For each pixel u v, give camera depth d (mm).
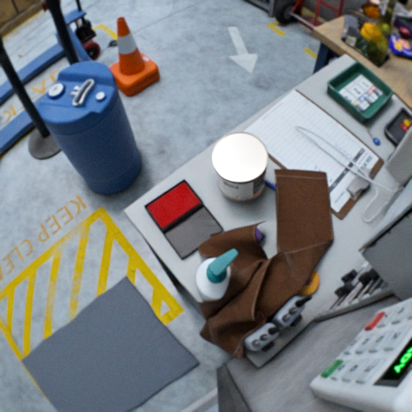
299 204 737
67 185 1825
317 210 738
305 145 806
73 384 1366
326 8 2312
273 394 348
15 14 2564
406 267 219
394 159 576
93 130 1290
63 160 1895
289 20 2341
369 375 132
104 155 1455
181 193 750
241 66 2157
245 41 2271
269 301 580
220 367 1344
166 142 1917
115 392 1362
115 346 1465
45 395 1313
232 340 612
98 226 1722
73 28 2471
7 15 2492
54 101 1285
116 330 1499
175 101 2039
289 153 797
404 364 107
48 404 1297
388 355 138
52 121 1195
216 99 2038
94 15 2533
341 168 779
